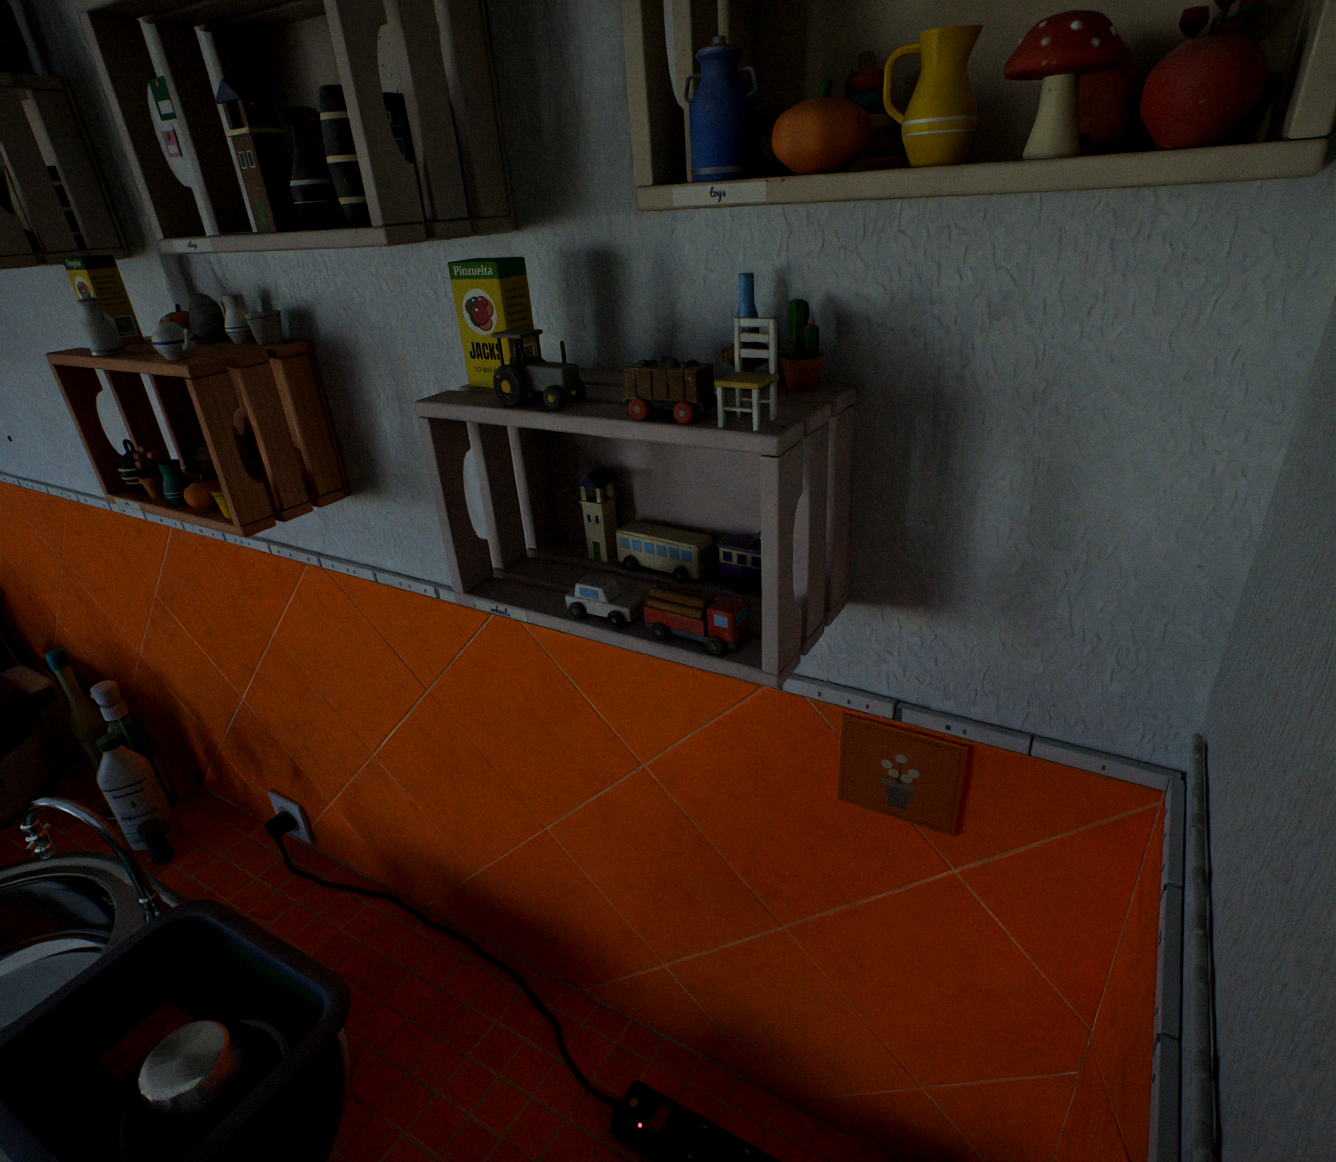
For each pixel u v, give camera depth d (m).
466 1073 0.967
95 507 1.200
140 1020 1.026
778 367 0.544
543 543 0.696
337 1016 0.908
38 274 1.006
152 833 1.288
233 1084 0.880
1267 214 0.380
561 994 1.059
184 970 1.071
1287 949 0.243
